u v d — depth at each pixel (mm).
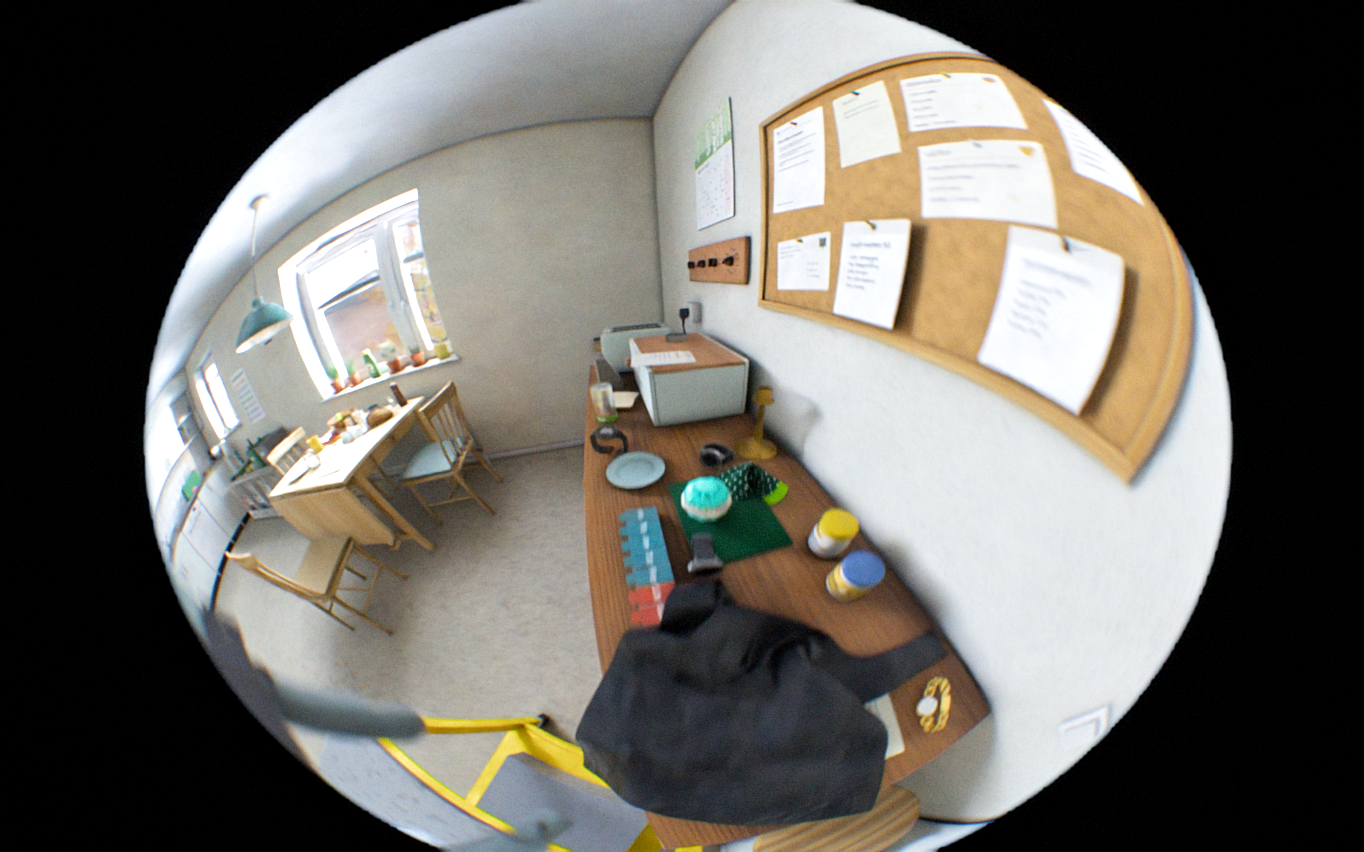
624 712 201
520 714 573
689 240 878
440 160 590
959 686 162
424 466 1189
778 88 182
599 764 148
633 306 1529
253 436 862
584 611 1004
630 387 938
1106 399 78
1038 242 80
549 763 336
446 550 1206
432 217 824
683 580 363
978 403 211
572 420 1924
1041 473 151
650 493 514
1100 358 72
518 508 1510
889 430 343
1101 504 87
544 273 1263
